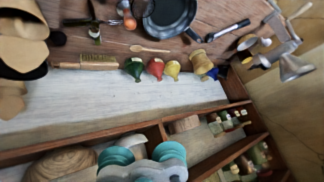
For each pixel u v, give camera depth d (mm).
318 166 821
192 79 1070
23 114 470
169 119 576
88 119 567
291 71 644
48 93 534
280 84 940
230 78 1189
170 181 105
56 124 505
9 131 435
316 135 820
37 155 372
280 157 944
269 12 711
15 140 433
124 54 660
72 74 613
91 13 415
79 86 606
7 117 406
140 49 652
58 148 368
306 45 832
